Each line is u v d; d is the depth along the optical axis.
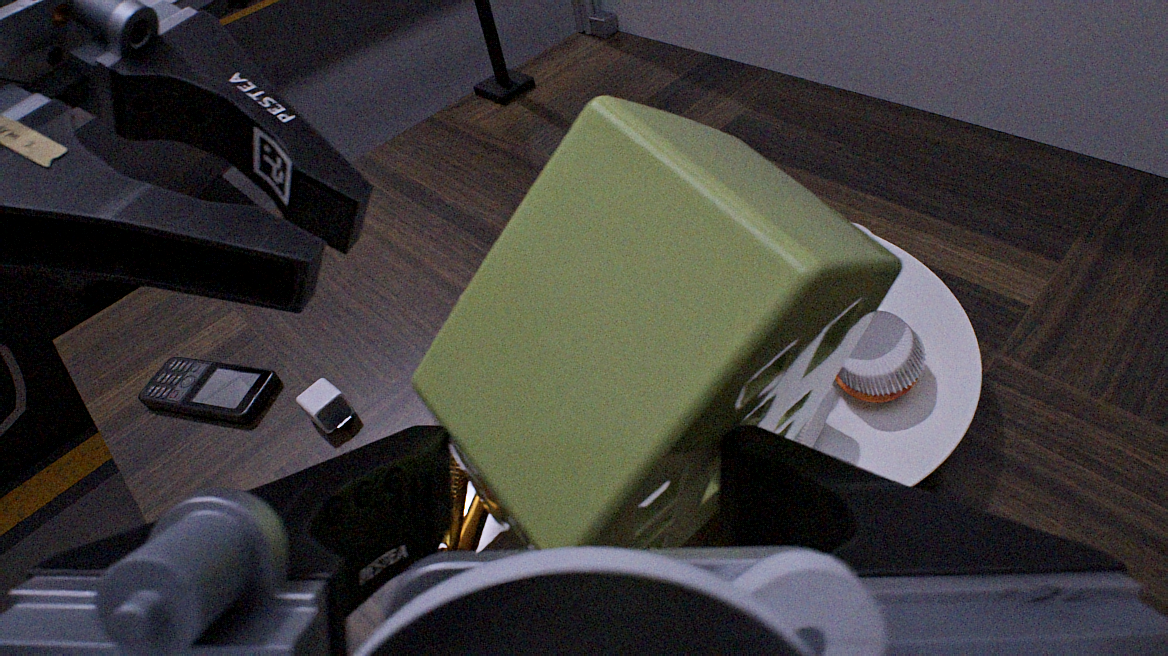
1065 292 0.506
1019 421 0.437
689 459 0.150
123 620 0.067
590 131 0.141
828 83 0.764
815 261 0.118
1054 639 0.077
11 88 0.165
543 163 0.739
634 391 0.133
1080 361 0.461
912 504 0.113
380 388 0.543
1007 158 0.627
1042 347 0.474
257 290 0.188
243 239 0.169
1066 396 0.444
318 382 0.519
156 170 1.615
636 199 0.134
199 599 0.070
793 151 0.685
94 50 0.183
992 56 0.619
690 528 0.237
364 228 0.704
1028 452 0.421
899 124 0.691
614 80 0.849
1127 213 0.554
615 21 0.938
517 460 0.148
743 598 0.061
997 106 0.645
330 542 0.116
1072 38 0.563
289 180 0.195
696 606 0.054
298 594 0.083
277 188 0.203
